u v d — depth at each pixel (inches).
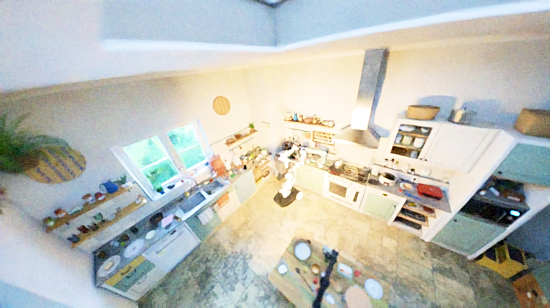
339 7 35.01
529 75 51.89
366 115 90.75
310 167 127.53
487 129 58.95
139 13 22.19
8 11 7.57
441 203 79.96
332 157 128.54
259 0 39.33
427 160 77.78
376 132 99.41
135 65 39.95
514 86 55.66
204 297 78.27
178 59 41.93
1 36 9.90
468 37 55.24
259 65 108.56
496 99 60.57
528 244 73.51
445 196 83.62
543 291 51.86
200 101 101.20
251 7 38.88
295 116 130.62
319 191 135.23
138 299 75.47
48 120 51.03
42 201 53.17
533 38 47.34
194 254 99.92
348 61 90.56
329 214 118.90
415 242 92.54
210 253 99.88
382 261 85.82
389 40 51.63
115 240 74.51
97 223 69.37
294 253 66.89
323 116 119.48
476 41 56.69
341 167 121.48
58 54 18.02
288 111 134.67
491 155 59.11
